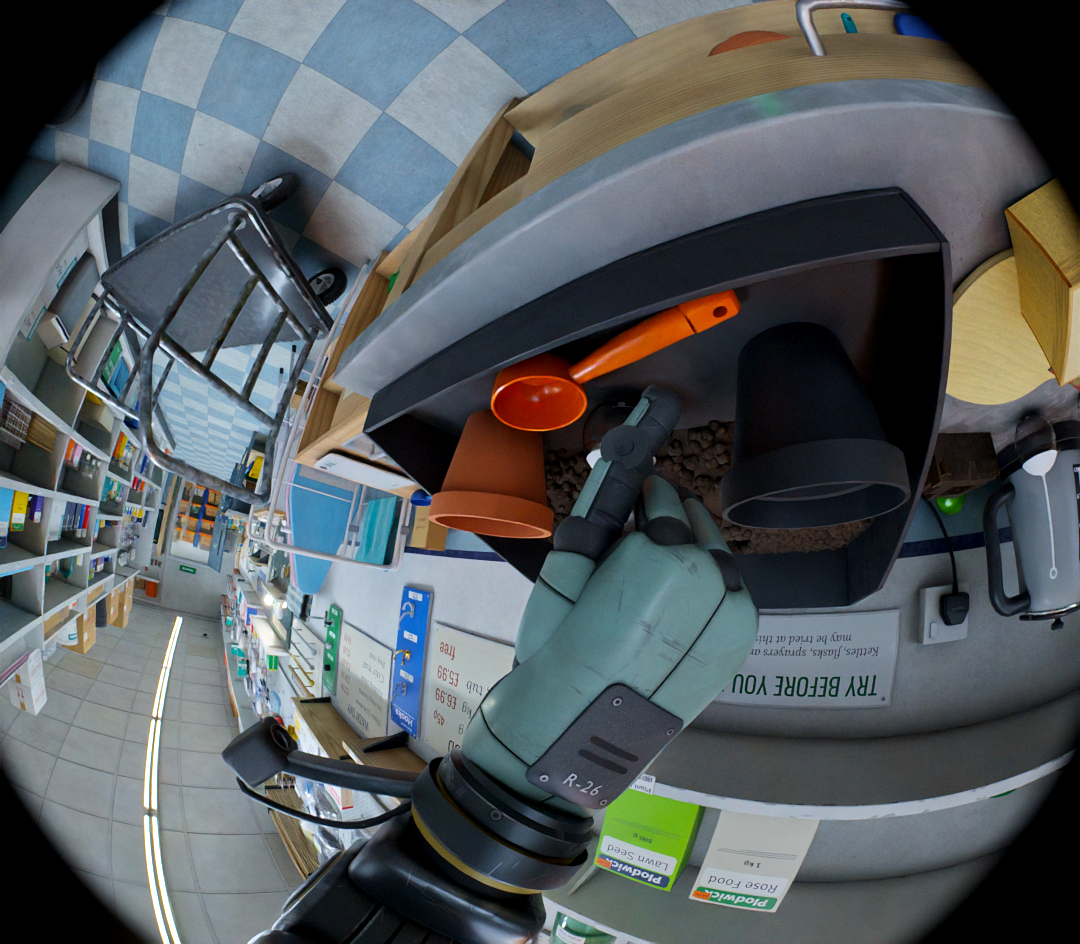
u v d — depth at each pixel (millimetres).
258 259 707
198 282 733
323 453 710
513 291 177
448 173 751
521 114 460
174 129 309
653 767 358
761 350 163
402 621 1108
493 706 92
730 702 466
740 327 167
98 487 1296
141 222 577
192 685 2652
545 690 87
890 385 147
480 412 309
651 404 118
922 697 252
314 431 845
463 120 587
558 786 76
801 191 85
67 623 843
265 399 2264
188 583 5300
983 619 212
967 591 237
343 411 578
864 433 114
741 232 106
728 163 86
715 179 95
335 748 976
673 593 86
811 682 392
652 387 123
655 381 235
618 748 80
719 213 110
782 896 147
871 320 127
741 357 183
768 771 295
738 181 92
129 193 418
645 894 300
